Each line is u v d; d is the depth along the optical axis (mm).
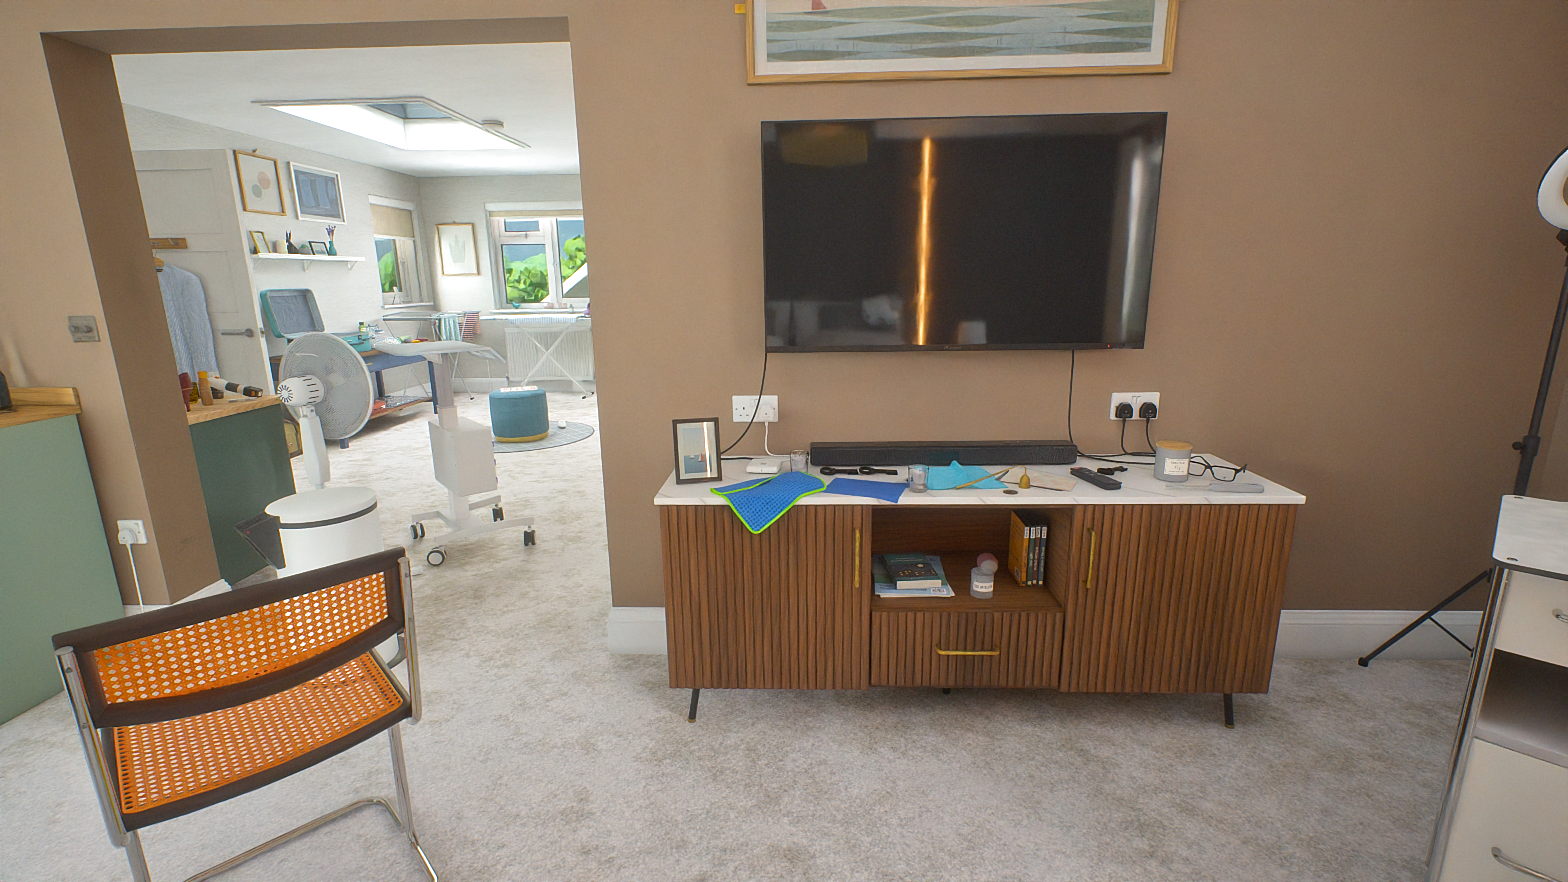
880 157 1958
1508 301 2094
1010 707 2119
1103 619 1882
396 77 3914
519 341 7945
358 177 6656
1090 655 1908
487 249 7819
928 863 1563
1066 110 2021
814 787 1800
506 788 1812
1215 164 2039
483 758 1927
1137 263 1996
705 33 2011
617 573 2402
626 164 2100
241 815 1734
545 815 1719
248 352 4178
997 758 1897
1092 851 1589
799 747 1953
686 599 1912
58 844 1652
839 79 2003
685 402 2258
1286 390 2178
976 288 2028
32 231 2213
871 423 2251
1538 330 2110
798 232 2012
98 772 1035
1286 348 2149
